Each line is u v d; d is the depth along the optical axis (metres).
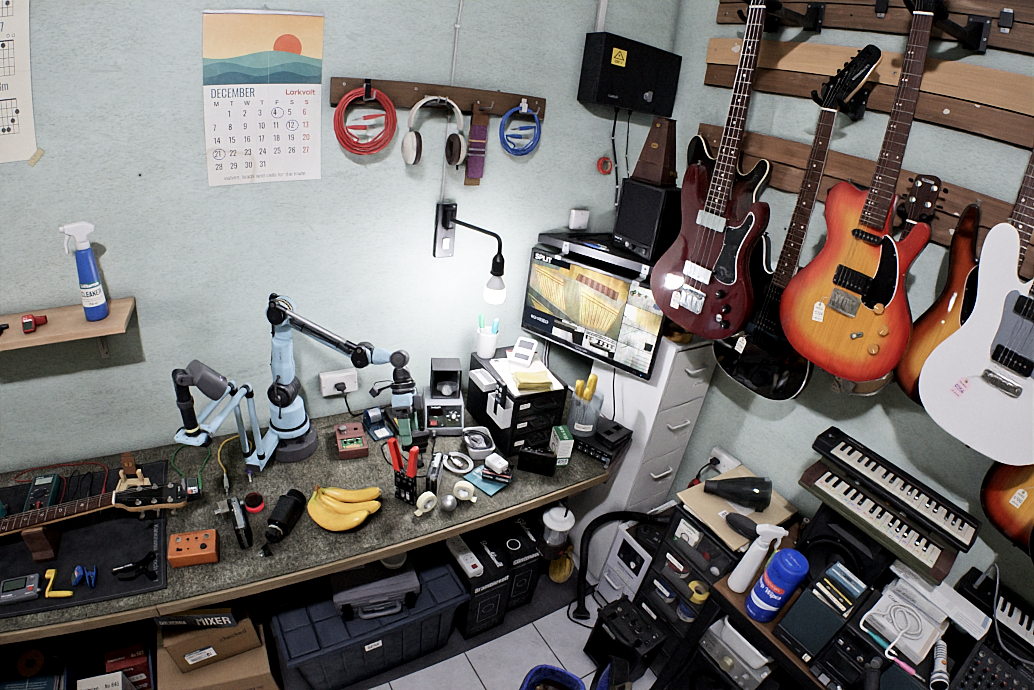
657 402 1.594
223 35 0.949
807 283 1.076
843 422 1.310
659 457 1.760
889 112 1.035
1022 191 0.689
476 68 1.320
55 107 0.808
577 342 1.700
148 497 0.991
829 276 1.021
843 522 1.089
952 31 0.747
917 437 1.112
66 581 0.826
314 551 1.091
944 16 0.683
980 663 0.764
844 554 1.086
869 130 1.109
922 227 0.823
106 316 0.977
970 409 0.772
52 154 0.848
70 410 1.105
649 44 1.570
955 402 0.799
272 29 1.001
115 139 0.920
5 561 0.804
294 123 1.140
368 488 1.195
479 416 1.634
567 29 1.396
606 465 1.533
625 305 1.545
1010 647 0.756
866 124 1.112
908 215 0.986
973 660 0.777
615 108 1.587
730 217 1.149
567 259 1.622
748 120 1.435
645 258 1.559
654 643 1.452
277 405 1.303
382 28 1.137
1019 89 0.742
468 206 1.519
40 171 0.846
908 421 1.133
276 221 1.232
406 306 1.566
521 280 1.761
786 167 1.338
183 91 0.961
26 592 0.748
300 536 1.123
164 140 0.987
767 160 1.320
